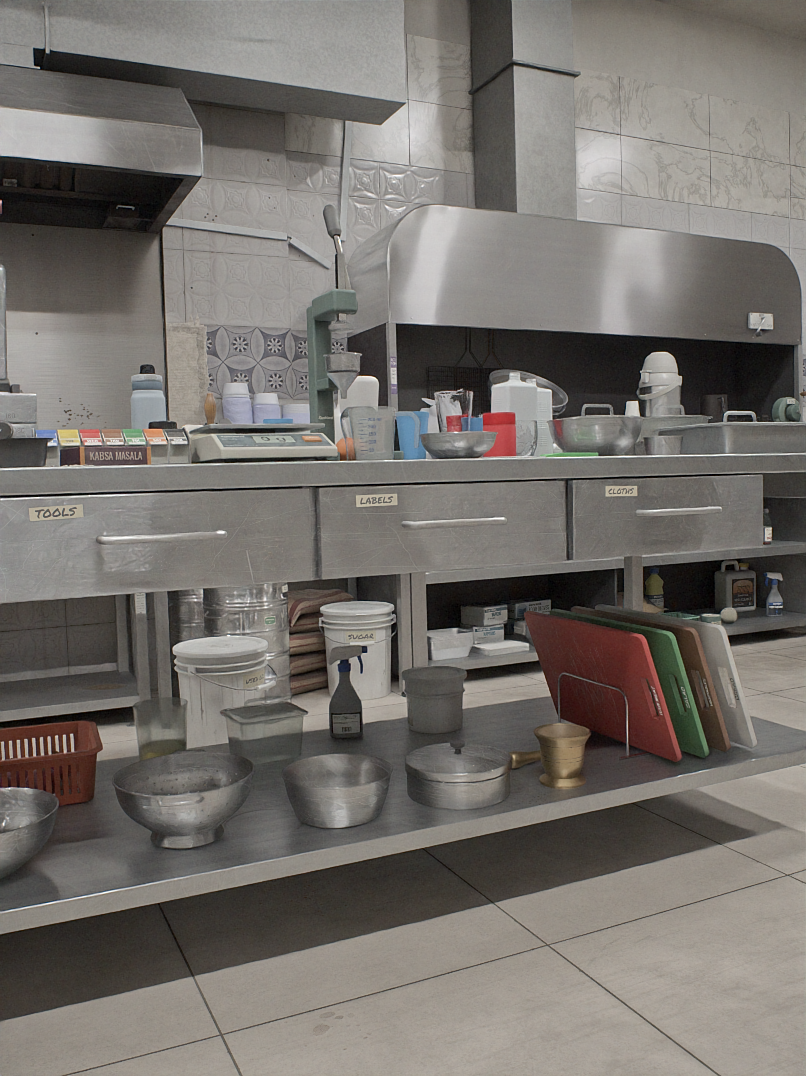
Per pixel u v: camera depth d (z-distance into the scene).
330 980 1.577
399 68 3.683
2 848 1.433
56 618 3.677
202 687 2.789
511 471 1.680
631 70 4.733
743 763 1.998
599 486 1.766
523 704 2.567
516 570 3.885
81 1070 1.338
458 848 2.134
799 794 2.411
